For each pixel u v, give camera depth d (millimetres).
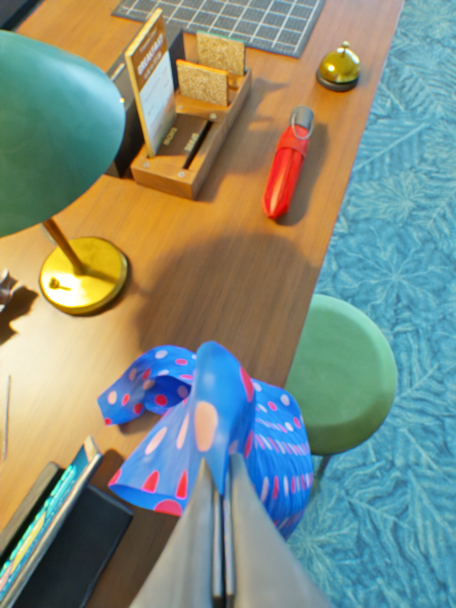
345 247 1714
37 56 340
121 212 685
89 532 471
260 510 81
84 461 378
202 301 613
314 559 1232
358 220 1774
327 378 799
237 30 894
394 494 1308
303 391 789
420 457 1356
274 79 829
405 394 1446
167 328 594
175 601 65
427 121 2035
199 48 753
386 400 794
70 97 343
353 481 1325
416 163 1915
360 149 1954
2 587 343
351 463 1348
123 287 617
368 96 806
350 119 779
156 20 557
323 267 1672
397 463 1348
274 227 671
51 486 488
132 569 466
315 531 1264
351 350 825
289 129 707
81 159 339
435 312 1584
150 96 606
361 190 1846
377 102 2095
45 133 323
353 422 767
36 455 519
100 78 388
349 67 781
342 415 771
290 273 633
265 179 715
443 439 1380
